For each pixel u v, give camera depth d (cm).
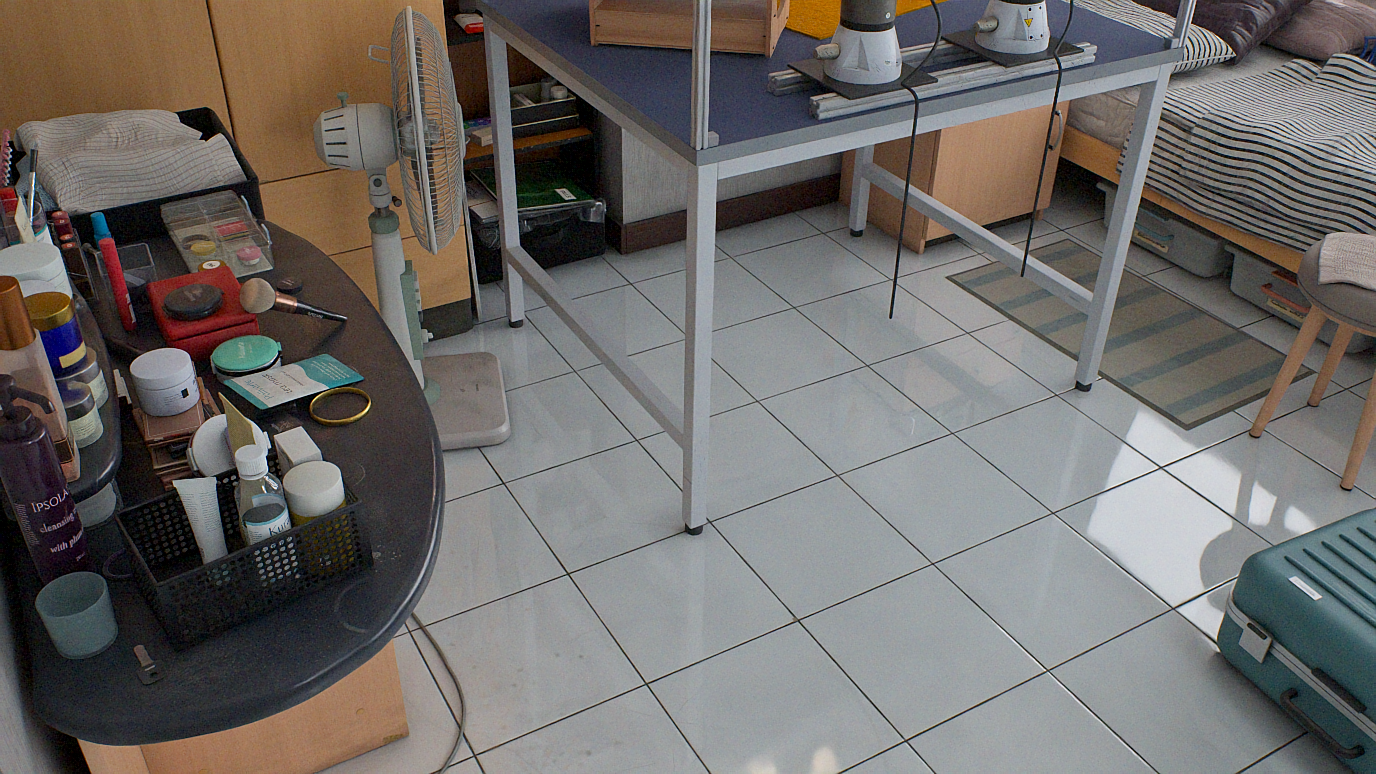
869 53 196.0
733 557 224.3
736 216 334.8
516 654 203.7
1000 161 319.5
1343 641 179.3
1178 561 224.7
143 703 101.8
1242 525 233.4
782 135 190.4
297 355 146.9
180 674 104.5
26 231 133.4
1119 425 260.4
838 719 192.9
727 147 186.2
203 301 143.9
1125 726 192.3
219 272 153.4
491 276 304.2
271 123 239.6
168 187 177.3
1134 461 249.9
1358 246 237.2
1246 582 193.0
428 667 201.1
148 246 169.9
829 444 253.6
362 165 223.7
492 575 219.6
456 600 214.2
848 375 275.4
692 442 216.4
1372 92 301.4
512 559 223.2
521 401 265.4
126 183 175.1
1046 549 227.1
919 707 195.1
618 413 262.0
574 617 211.0
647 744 188.4
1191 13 223.8
